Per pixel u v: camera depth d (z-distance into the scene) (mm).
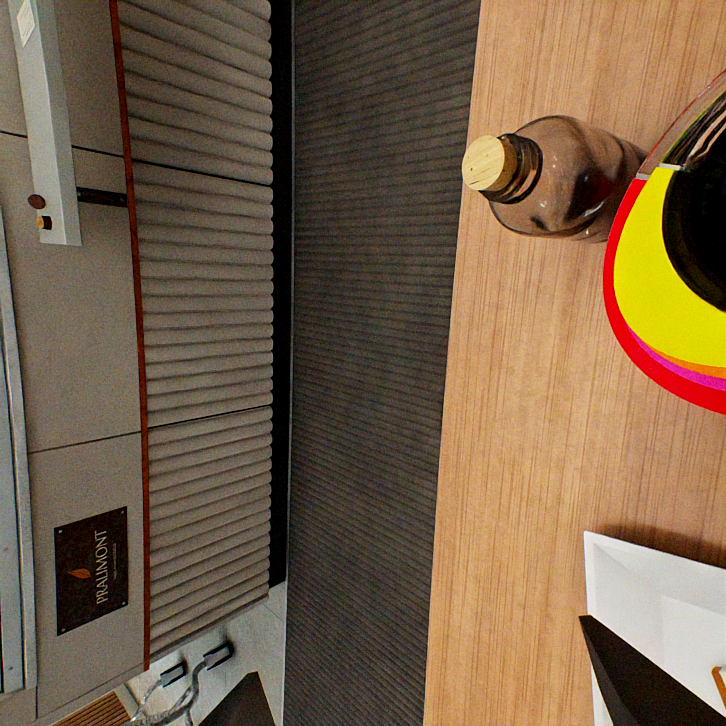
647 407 234
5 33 1078
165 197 1326
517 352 274
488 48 269
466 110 1178
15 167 1115
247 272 1521
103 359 1288
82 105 1178
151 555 1479
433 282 1289
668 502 233
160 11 1264
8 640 1277
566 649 276
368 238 1429
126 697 3153
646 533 241
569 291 251
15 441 1188
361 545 1595
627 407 239
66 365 1236
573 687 276
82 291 1232
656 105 221
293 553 1862
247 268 1521
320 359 1636
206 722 69
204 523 1574
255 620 2096
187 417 1471
